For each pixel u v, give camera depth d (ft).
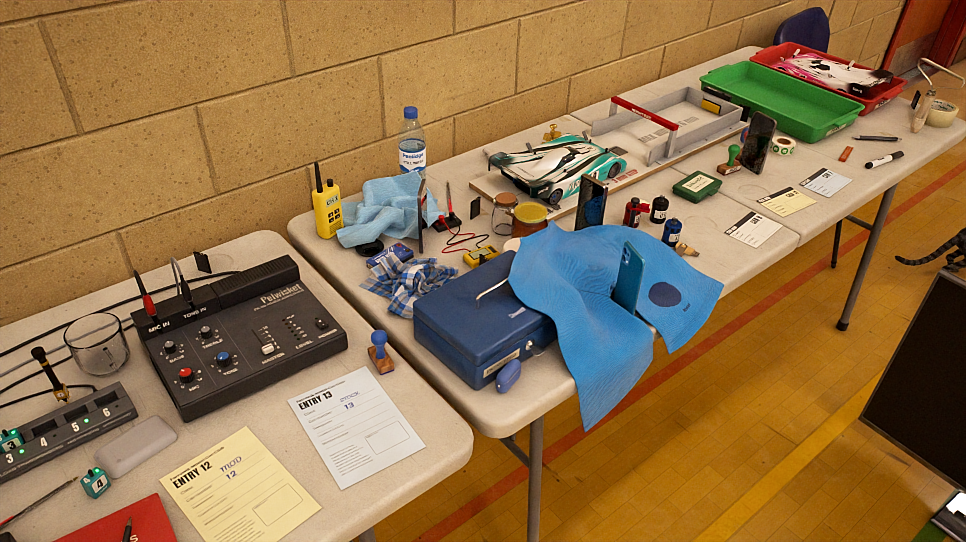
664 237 5.146
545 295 4.234
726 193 5.754
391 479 3.583
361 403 3.959
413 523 6.089
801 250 9.269
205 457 3.657
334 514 3.423
